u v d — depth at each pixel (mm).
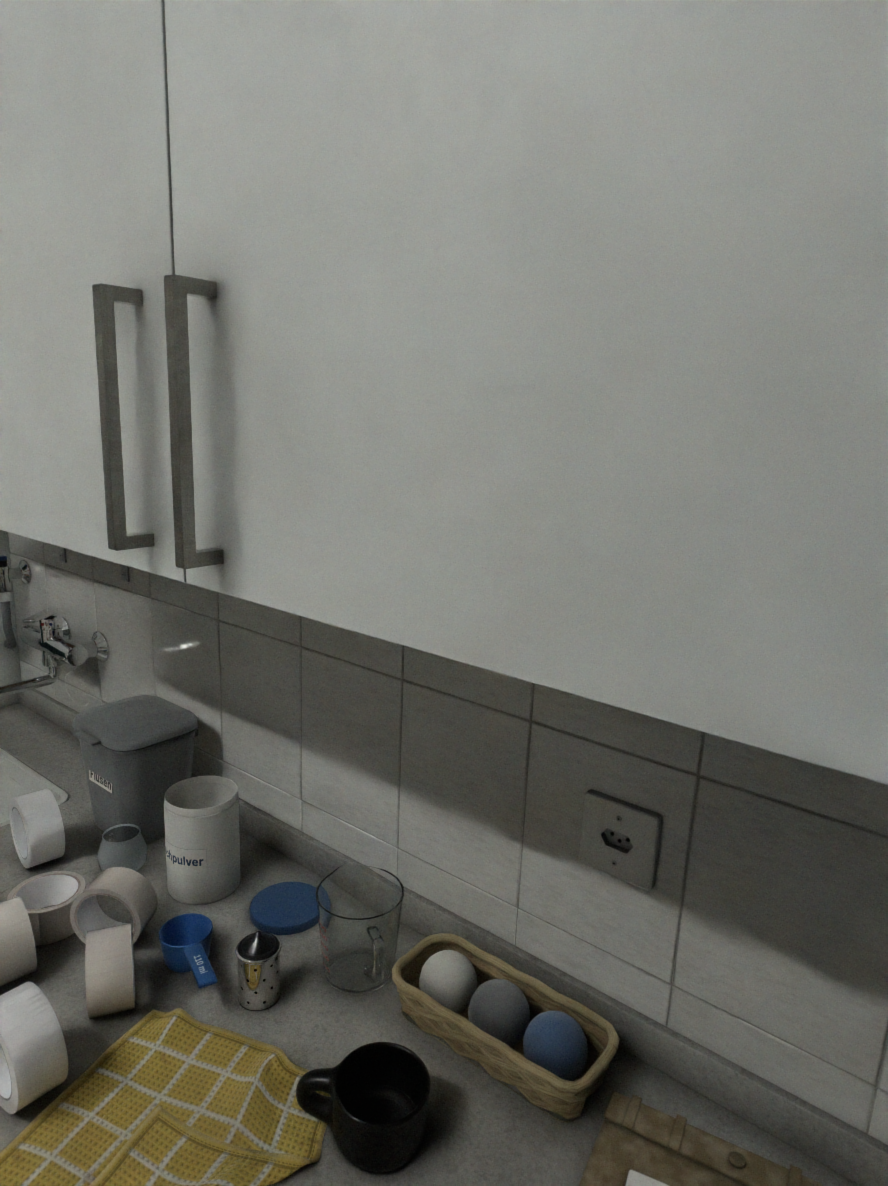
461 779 982
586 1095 781
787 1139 768
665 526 397
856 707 354
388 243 480
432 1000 859
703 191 360
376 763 1077
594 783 859
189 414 589
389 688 1037
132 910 976
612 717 832
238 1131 753
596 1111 797
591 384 410
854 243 326
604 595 425
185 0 560
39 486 821
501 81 415
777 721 377
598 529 421
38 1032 755
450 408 470
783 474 358
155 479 682
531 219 417
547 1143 760
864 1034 719
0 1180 702
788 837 734
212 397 613
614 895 866
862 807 689
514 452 447
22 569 1655
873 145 316
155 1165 720
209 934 973
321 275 519
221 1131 755
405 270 475
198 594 1282
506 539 460
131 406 687
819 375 342
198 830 1069
